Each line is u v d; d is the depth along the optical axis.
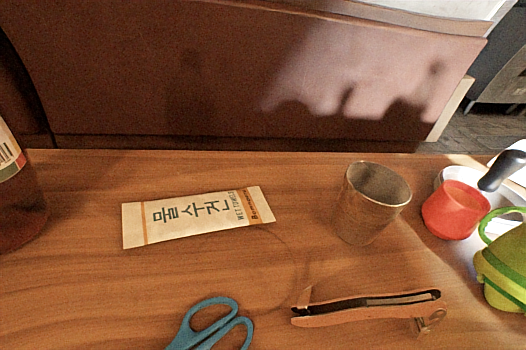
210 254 0.289
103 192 0.326
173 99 0.700
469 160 0.543
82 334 0.215
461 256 0.345
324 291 0.280
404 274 0.311
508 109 3.035
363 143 0.991
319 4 0.666
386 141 1.010
